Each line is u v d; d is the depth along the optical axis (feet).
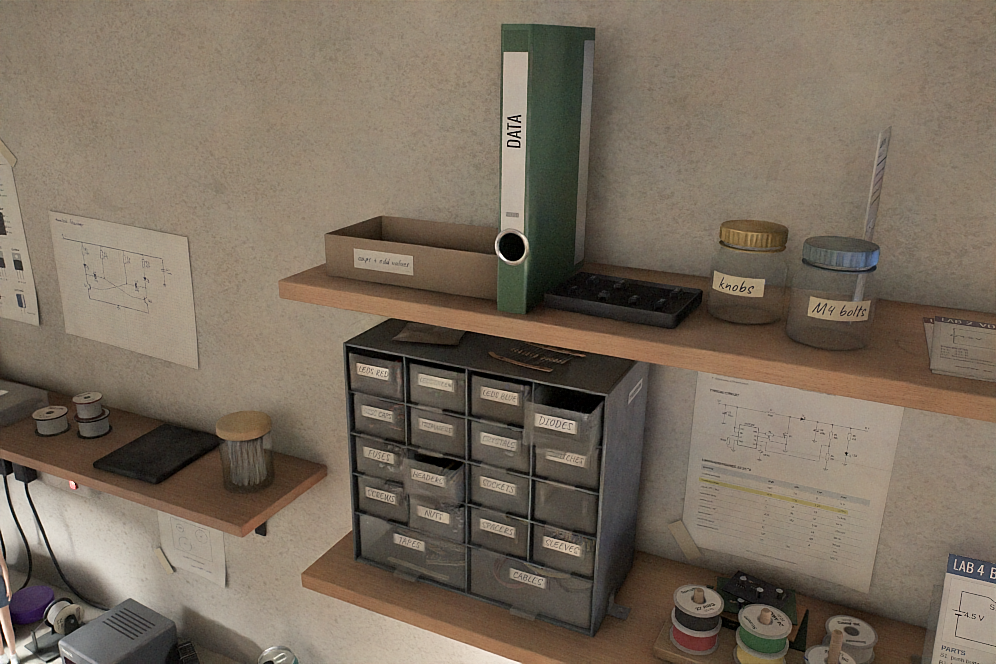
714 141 2.763
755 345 2.244
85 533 5.092
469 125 3.137
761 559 3.144
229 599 4.659
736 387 2.981
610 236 3.023
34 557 5.437
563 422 2.532
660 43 2.745
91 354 4.545
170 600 4.911
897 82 2.480
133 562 4.961
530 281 2.470
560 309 2.512
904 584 2.930
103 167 4.068
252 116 3.574
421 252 2.660
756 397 2.960
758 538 3.124
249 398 4.104
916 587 2.915
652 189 2.903
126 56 3.787
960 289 2.572
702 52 2.696
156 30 3.665
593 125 2.927
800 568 3.083
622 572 3.115
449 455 2.909
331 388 3.845
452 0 3.018
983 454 2.686
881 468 2.843
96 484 3.852
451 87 3.123
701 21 2.669
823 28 2.523
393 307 2.614
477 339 3.008
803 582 3.097
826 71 2.554
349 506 4.023
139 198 4.023
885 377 2.039
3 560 4.376
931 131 2.479
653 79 2.789
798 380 2.120
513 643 2.832
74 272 4.391
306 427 3.991
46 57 4.014
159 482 3.810
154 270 4.121
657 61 2.766
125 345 4.388
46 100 4.103
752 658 2.647
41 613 4.959
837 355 2.179
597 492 2.683
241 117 3.602
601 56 2.842
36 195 4.349
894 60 2.466
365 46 3.231
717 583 3.035
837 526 2.973
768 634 2.598
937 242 2.561
